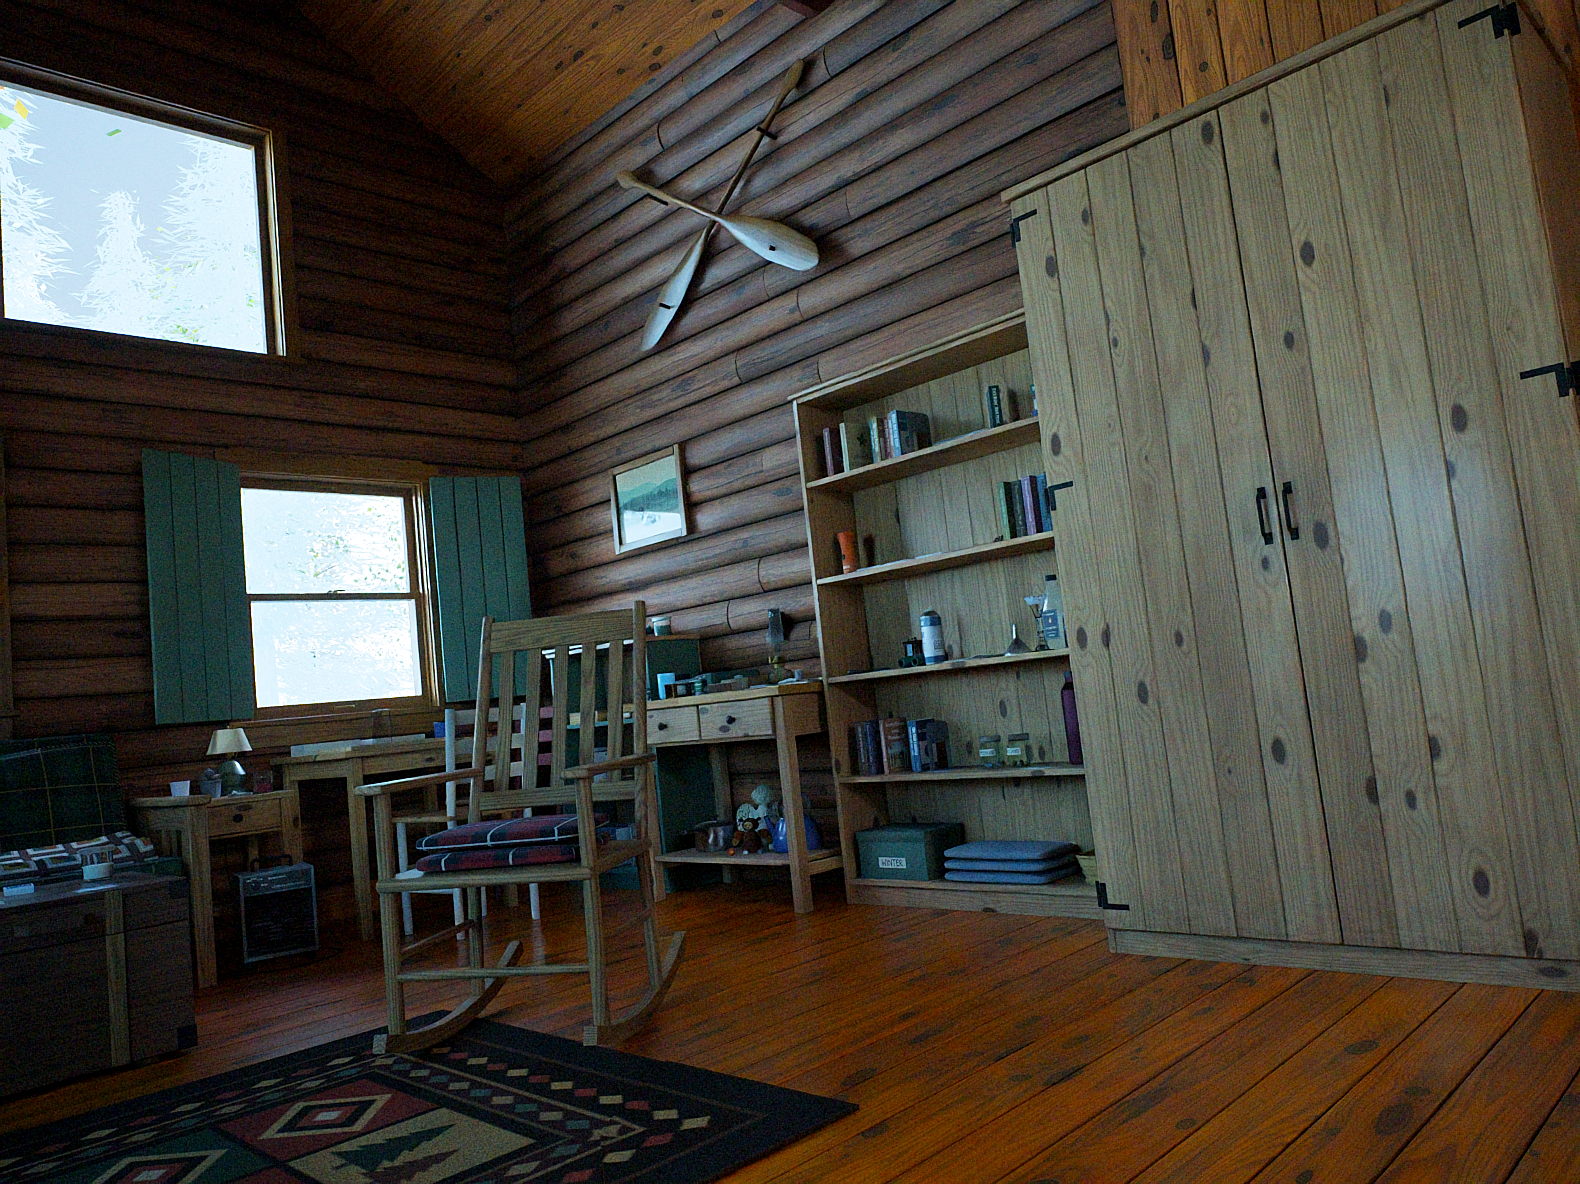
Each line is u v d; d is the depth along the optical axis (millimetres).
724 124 4908
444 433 5762
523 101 5613
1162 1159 1685
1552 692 2240
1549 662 2240
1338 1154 1637
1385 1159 1605
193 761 4729
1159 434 2819
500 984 3083
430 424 5694
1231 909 2698
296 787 4855
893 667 4207
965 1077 2132
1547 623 2242
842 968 3087
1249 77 2644
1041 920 3428
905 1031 2456
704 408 5021
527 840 2573
